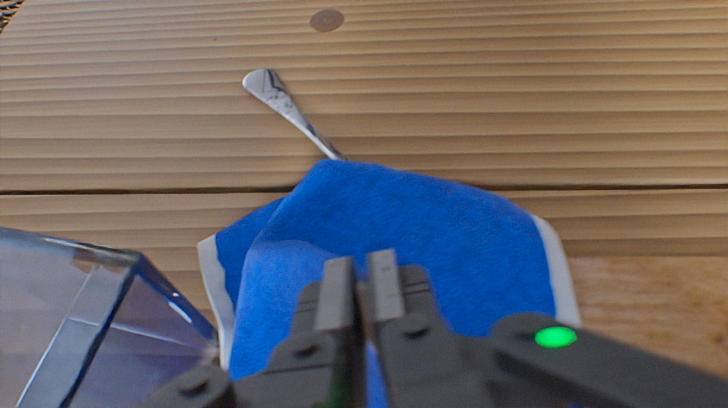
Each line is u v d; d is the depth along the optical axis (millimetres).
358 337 111
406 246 196
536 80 269
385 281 113
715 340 181
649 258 202
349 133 262
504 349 80
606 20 289
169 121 283
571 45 281
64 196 259
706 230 209
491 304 185
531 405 80
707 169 226
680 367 69
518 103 261
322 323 100
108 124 287
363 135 260
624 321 189
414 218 202
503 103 262
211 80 298
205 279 206
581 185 233
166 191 261
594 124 248
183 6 345
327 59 297
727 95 249
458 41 293
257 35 317
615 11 293
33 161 277
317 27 314
